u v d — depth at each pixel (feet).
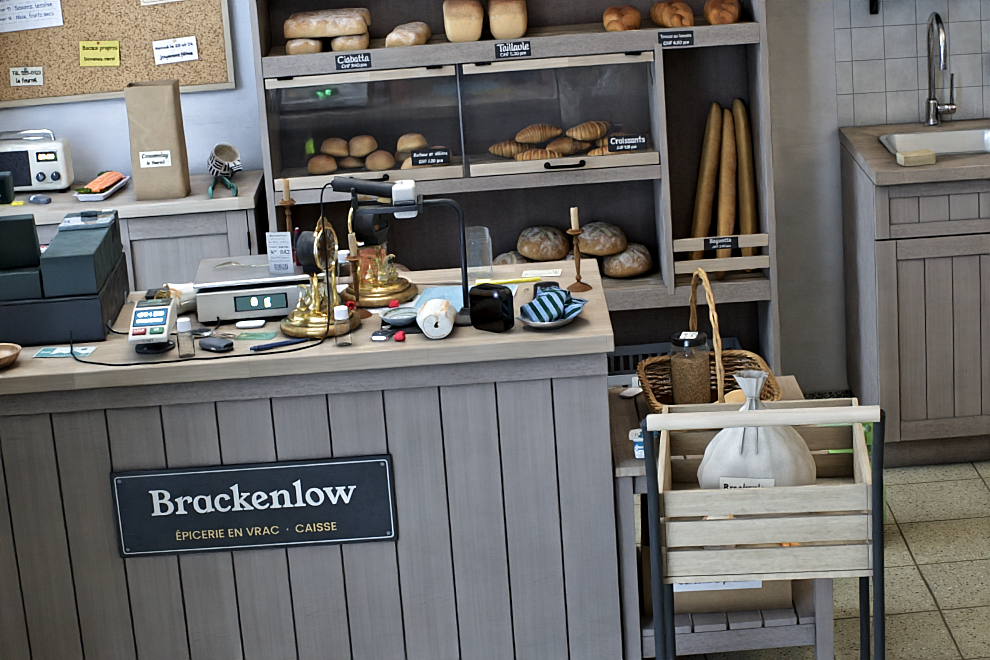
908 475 21.267
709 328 22.863
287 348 16.044
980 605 18.236
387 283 17.051
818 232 22.690
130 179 22.522
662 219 21.541
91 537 16.411
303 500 16.302
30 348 16.532
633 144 21.199
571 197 22.493
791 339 22.993
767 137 21.158
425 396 16.128
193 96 22.298
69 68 22.171
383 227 17.002
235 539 16.383
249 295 16.677
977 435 21.411
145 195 21.441
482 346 15.820
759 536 14.027
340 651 16.660
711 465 14.756
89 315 16.511
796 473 14.624
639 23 21.175
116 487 16.273
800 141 22.437
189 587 16.521
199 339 16.433
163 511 16.324
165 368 15.857
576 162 21.227
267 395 16.050
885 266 20.720
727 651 16.777
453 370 16.004
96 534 16.405
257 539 16.383
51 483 16.295
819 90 22.297
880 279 20.754
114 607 16.562
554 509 16.359
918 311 20.858
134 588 16.518
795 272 22.802
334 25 21.102
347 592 16.531
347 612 16.598
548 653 16.667
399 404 16.143
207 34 22.087
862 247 21.427
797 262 22.774
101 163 22.477
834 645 17.740
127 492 16.284
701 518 15.091
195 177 22.298
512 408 16.151
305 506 16.315
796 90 22.297
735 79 22.174
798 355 23.039
